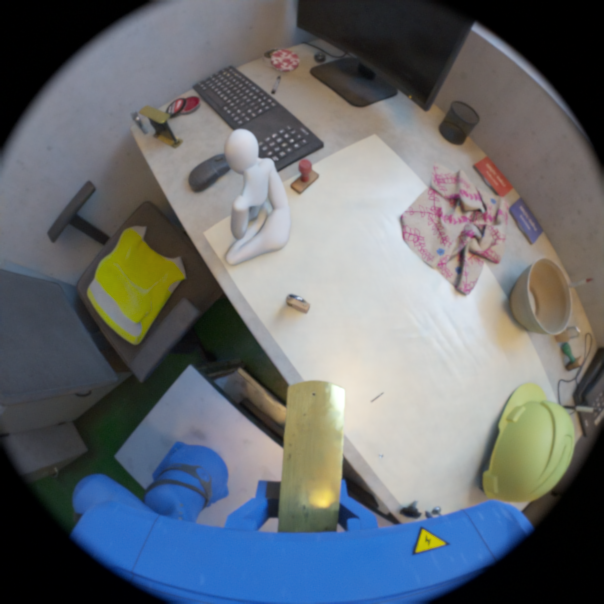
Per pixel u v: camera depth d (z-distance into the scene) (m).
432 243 0.557
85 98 0.463
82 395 0.836
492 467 0.423
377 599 0.054
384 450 0.490
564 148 0.368
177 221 1.265
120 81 0.497
